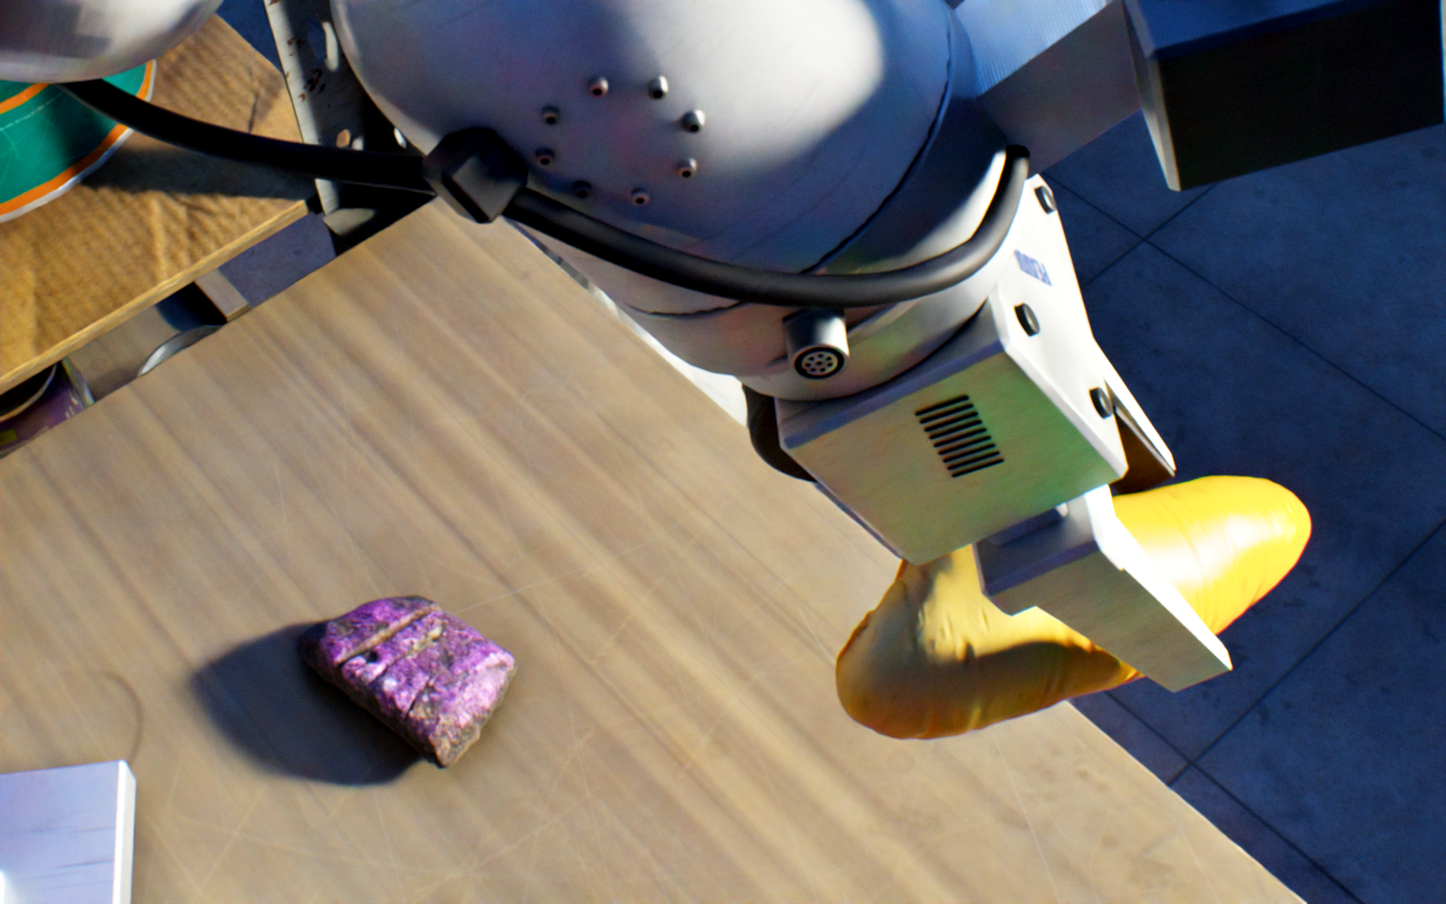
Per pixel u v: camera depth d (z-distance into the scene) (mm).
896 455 346
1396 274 2047
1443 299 2011
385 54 293
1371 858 1563
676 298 320
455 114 294
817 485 1946
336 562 747
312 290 860
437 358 821
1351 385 1945
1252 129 302
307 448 792
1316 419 1920
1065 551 358
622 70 284
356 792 670
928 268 313
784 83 293
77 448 807
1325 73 295
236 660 718
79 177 941
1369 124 302
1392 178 2153
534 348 818
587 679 694
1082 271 2113
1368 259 2068
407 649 685
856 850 630
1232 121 301
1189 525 434
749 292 303
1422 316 1998
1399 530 1806
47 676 722
